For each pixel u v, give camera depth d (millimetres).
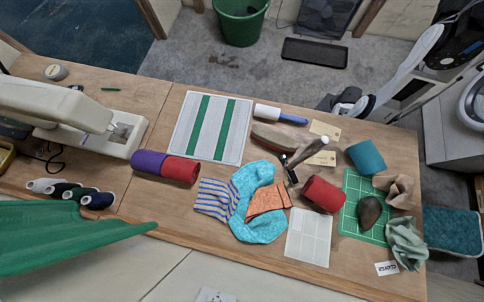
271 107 656
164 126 694
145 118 661
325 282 465
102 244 270
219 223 580
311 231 566
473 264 1200
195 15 2001
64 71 768
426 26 1663
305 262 540
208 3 1958
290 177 595
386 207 581
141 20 1995
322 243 554
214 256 489
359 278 524
